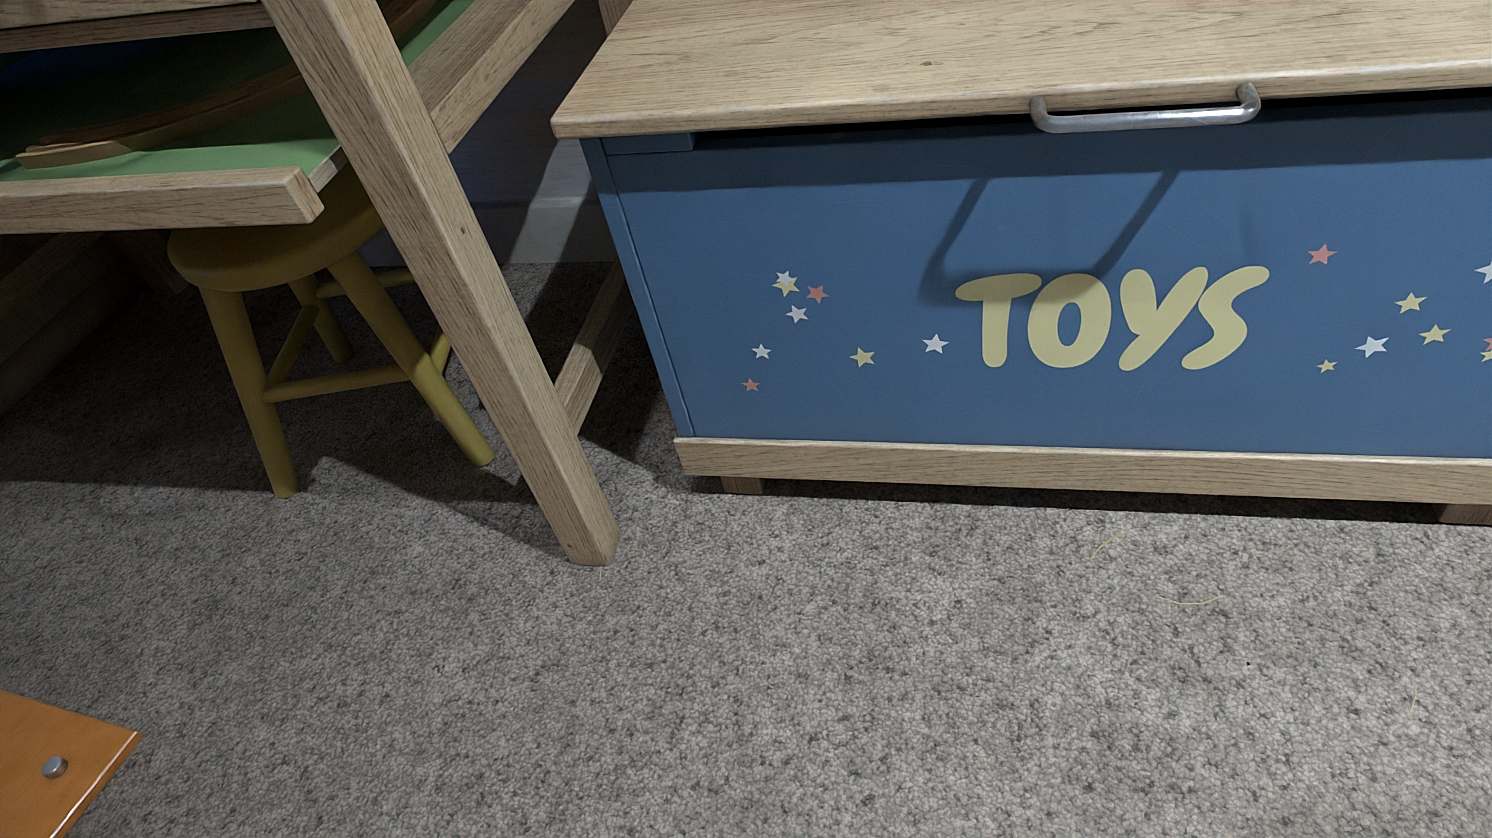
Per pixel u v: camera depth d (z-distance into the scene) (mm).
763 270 713
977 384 763
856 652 794
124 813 792
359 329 1281
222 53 781
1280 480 773
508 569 923
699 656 816
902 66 597
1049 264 662
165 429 1183
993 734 723
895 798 699
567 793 743
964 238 658
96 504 1096
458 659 854
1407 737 673
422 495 1020
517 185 1257
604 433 1047
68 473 1148
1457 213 578
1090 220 629
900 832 680
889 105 571
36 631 963
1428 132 544
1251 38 550
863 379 783
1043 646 771
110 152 647
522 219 1279
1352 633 737
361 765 790
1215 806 659
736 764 738
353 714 828
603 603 874
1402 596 753
